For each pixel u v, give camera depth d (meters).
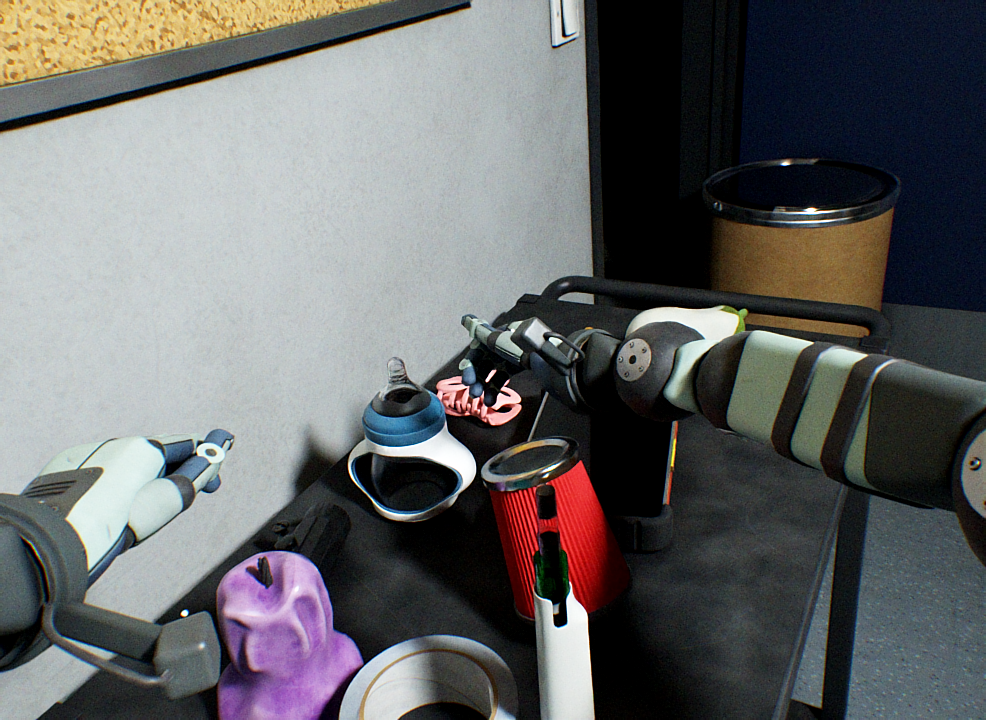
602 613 0.597
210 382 0.791
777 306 1.123
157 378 0.738
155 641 0.310
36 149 0.620
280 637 0.554
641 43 5.842
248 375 0.832
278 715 0.571
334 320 0.935
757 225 1.931
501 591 0.688
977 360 2.276
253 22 0.758
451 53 1.062
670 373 0.569
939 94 2.058
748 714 0.570
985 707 1.522
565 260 1.461
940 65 2.033
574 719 0.503
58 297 0.649
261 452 0.864
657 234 3.701
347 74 0.897
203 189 0.752
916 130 2.111
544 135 1.320
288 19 0.794
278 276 0.849
